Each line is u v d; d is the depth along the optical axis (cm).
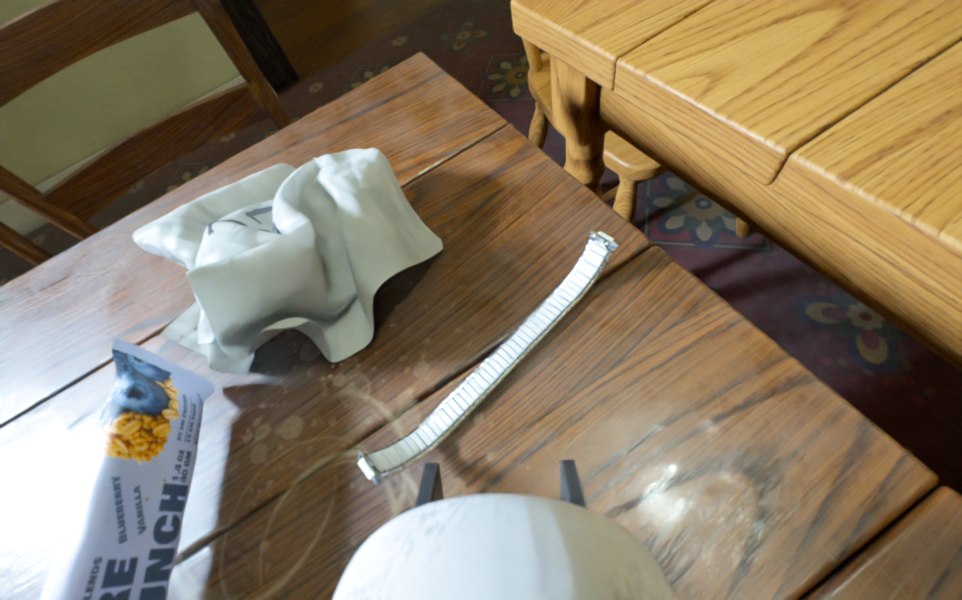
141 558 16.7
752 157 25.8
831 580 14.5
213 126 59.2
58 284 31.7
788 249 32.5
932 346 27.1
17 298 31.9
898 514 15.0
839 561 14.6
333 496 19.4
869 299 29.0
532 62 77.9
